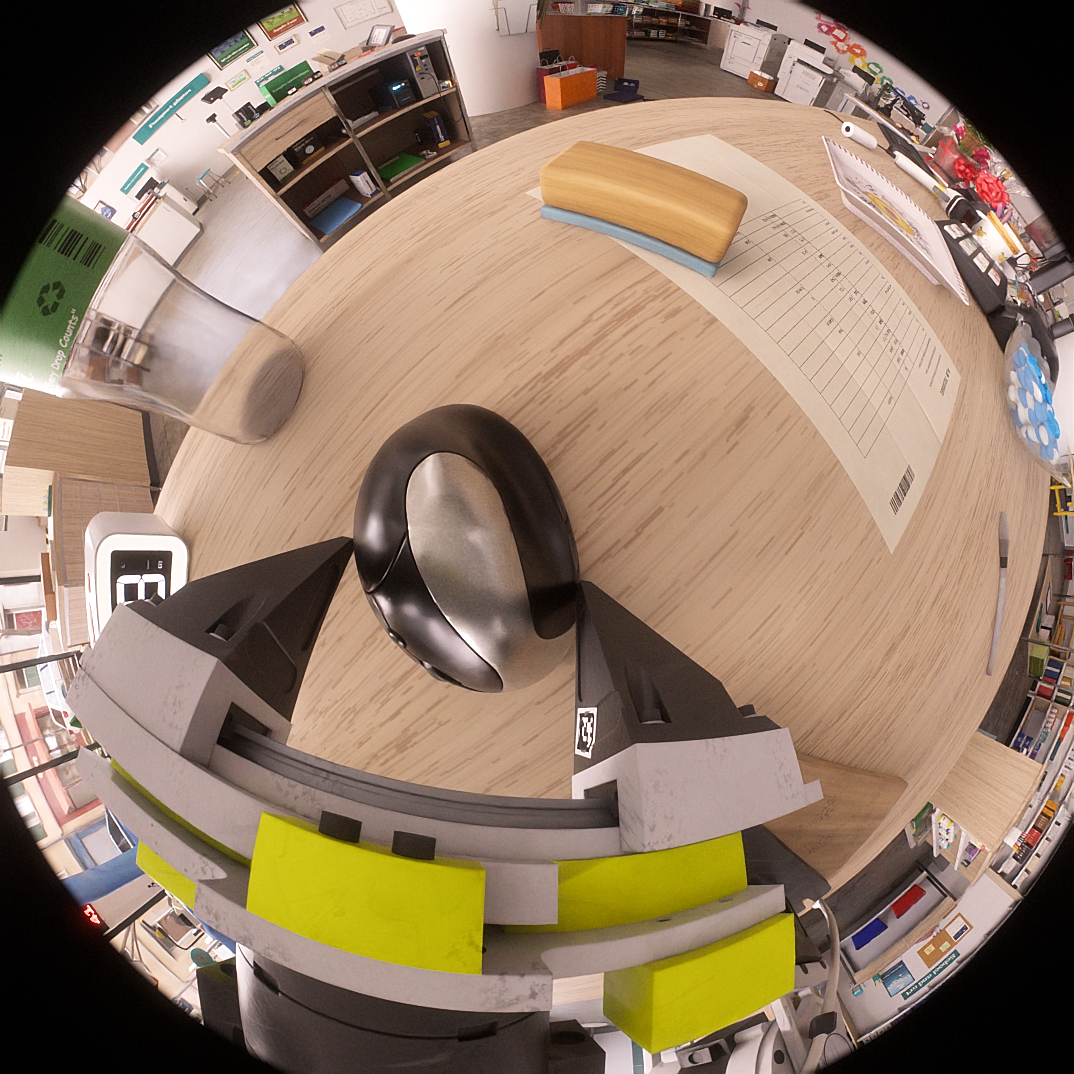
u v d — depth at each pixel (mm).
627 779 50
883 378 118
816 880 99
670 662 79
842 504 122
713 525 127
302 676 73
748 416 126
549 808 52
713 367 126
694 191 89
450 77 483
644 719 60
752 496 126
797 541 124
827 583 123
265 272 1189
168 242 970
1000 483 105
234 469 144
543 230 130
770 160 116
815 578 124
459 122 834
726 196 88
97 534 74
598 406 130
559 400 131
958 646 113
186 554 143
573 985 134
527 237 131
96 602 71
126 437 1009
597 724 73
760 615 126
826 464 123
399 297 136
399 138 894
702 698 67
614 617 95
